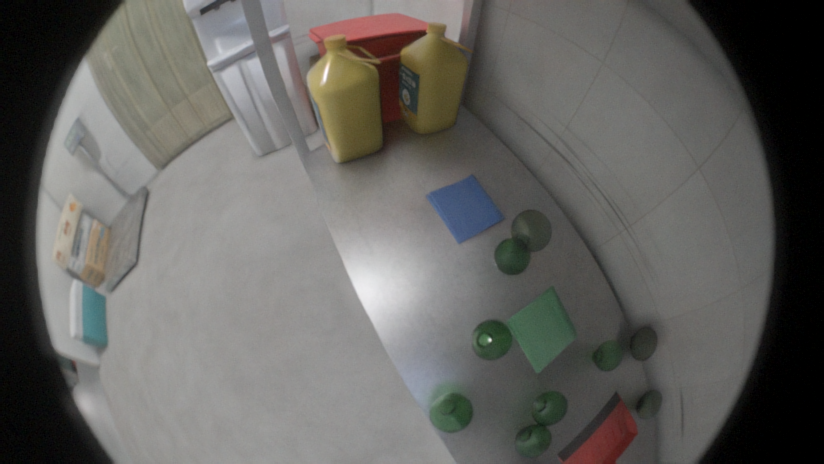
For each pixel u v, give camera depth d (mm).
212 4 237
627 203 375
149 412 325
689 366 184
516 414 353
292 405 504
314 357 574
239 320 600
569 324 421
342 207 547
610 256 475
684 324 234
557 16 269
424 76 476
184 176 867
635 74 203
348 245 507
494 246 513
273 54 333
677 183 221
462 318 446
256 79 575
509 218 546
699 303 189
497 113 659
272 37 471
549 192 621
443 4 520
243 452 392
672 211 253
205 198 799
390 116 770
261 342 578
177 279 634
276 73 378
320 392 531
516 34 405
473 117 715
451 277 482
